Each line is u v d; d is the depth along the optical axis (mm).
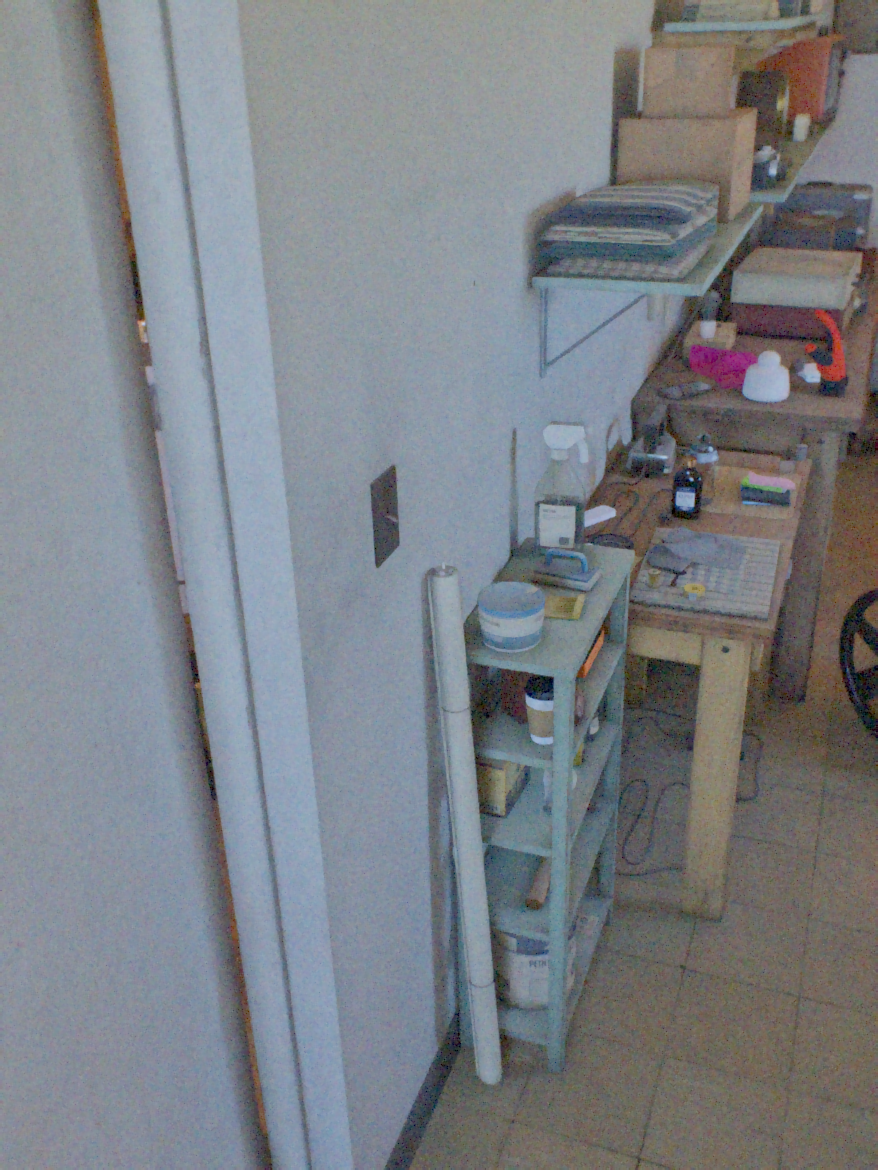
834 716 3127
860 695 3054
